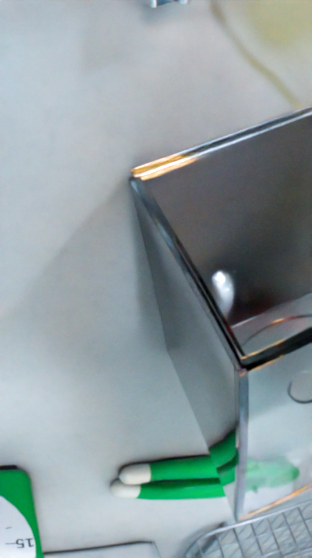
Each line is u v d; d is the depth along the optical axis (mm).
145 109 151
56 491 233
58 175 158
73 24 139
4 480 208
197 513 266
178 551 295
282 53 146
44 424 207
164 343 193
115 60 144
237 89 151
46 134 152
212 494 232
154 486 231
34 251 169
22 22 138
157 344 193
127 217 167
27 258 170
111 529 261
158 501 251
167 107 152
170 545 286
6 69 143
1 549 176
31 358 189
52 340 186
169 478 222
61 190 160
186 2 130
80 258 172
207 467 223
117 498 243
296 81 151
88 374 196
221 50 145
